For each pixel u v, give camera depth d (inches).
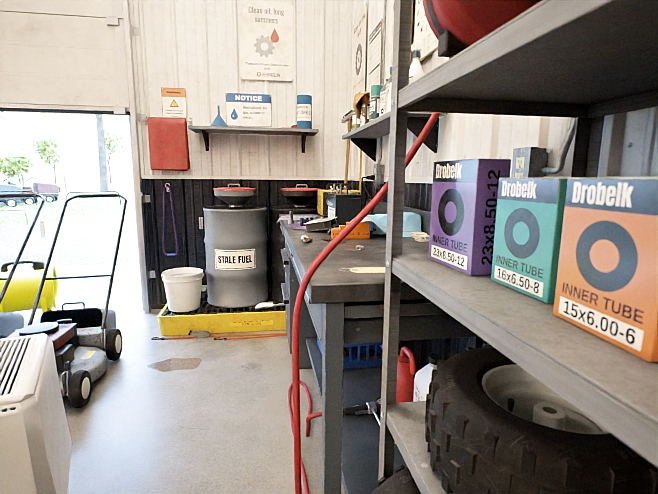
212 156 130.41
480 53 18.98
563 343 15.73
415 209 73.12
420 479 27.48
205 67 124.97
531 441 21.36
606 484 19.62
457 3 34.44
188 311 114.65
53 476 39.08
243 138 131.02
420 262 30.68
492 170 25.54
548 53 20.55
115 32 117.56
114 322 110.78
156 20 121.32
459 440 23.97
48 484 38.16
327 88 132.54
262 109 129.64
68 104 118.86
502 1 34.90
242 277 116.94
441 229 29.93
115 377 88.99
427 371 56.34
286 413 76.03
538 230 21.12
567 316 18.08
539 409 27.15
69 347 81.08
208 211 115.30
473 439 23.07
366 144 99.94
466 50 20.30
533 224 21.49
